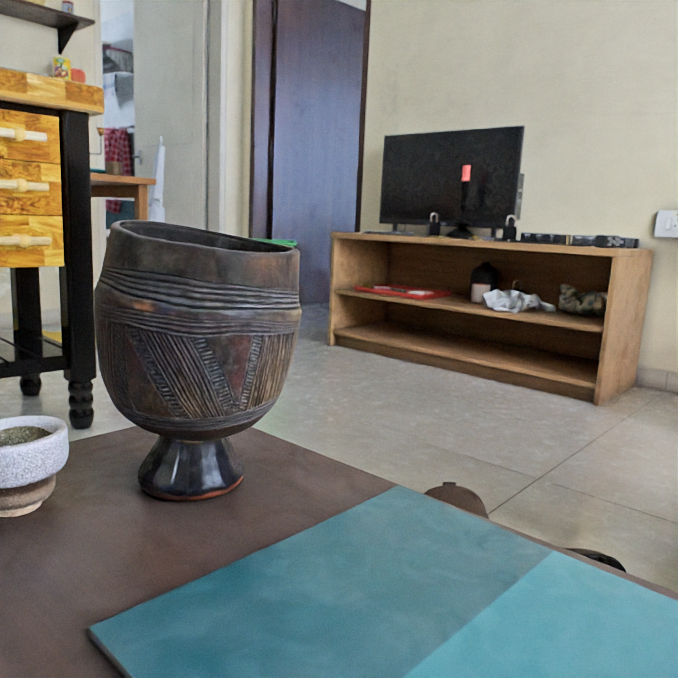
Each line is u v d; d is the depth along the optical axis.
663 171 2.273
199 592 0.267
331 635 0.243
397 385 2.251
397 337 2.797
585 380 2.135
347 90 4.210
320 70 4.028
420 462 1.523
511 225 2.551
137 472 0.398
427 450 1.607
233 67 3.730
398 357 2.699
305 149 4.060
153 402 0.323
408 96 2.994
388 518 0.343
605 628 0.255
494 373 2.388
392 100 3.060
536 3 2.518
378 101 3.119
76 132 1.488
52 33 2.911
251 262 0.321
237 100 3.793
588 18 2.388
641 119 2.303
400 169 2.896
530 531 1.194
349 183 4.371
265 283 0.329
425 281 3.020
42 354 1.572
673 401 2.201
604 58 2.366
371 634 0.245
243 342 0.323
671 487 1.434
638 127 2.313
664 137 2.257
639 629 0.255
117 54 4.417
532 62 2.560
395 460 1.528
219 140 3.753
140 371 0.319
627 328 2.206
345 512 0.348
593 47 2.388
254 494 0.375
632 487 1.425
